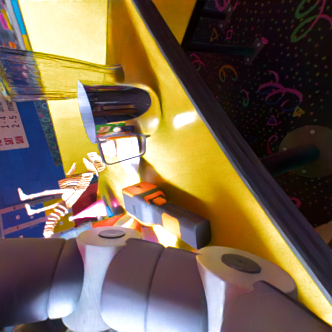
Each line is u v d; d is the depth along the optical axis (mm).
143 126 295
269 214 193
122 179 628
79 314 55
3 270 51
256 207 204
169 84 282
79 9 685
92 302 55
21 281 51
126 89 276
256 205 203
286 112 857
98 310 55
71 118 1050
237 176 214
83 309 55
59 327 68
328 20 706
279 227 188
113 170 702
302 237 190
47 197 3912
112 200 844
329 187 800
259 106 946
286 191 937
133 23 328
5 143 4622
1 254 53
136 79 367
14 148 4628
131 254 55
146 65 324
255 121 978
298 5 763
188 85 255
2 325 51
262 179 212
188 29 632
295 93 817
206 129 237
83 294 55
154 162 388
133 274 51
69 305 54
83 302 55
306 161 752
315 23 733
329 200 812
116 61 426
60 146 1206
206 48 765
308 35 753
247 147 233
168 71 277
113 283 51
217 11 961
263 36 875
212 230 277
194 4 583
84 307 55
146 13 307
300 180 876
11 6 1655
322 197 828
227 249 61
